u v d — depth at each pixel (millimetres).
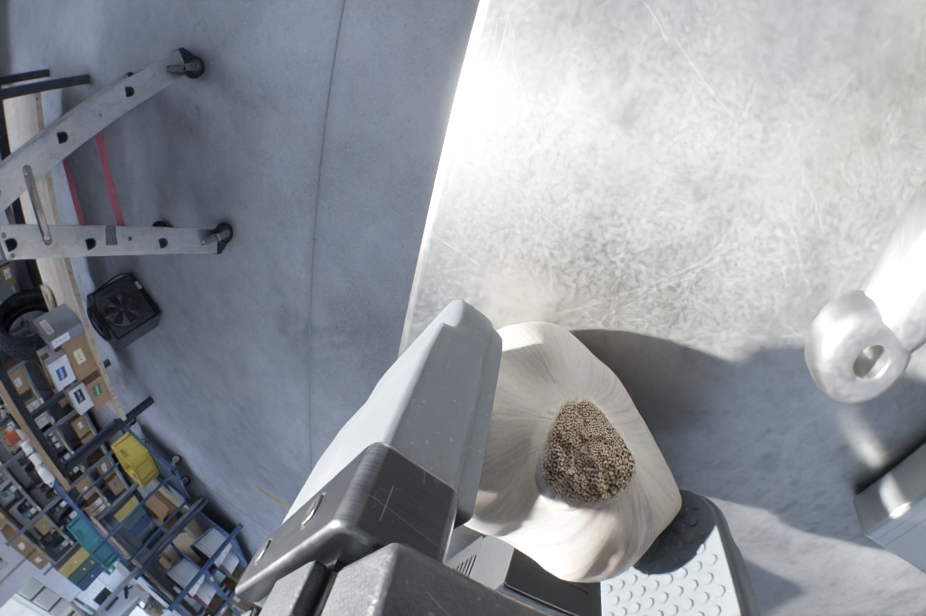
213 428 2250
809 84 64
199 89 1137
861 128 63
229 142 1193
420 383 51
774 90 68
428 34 848
